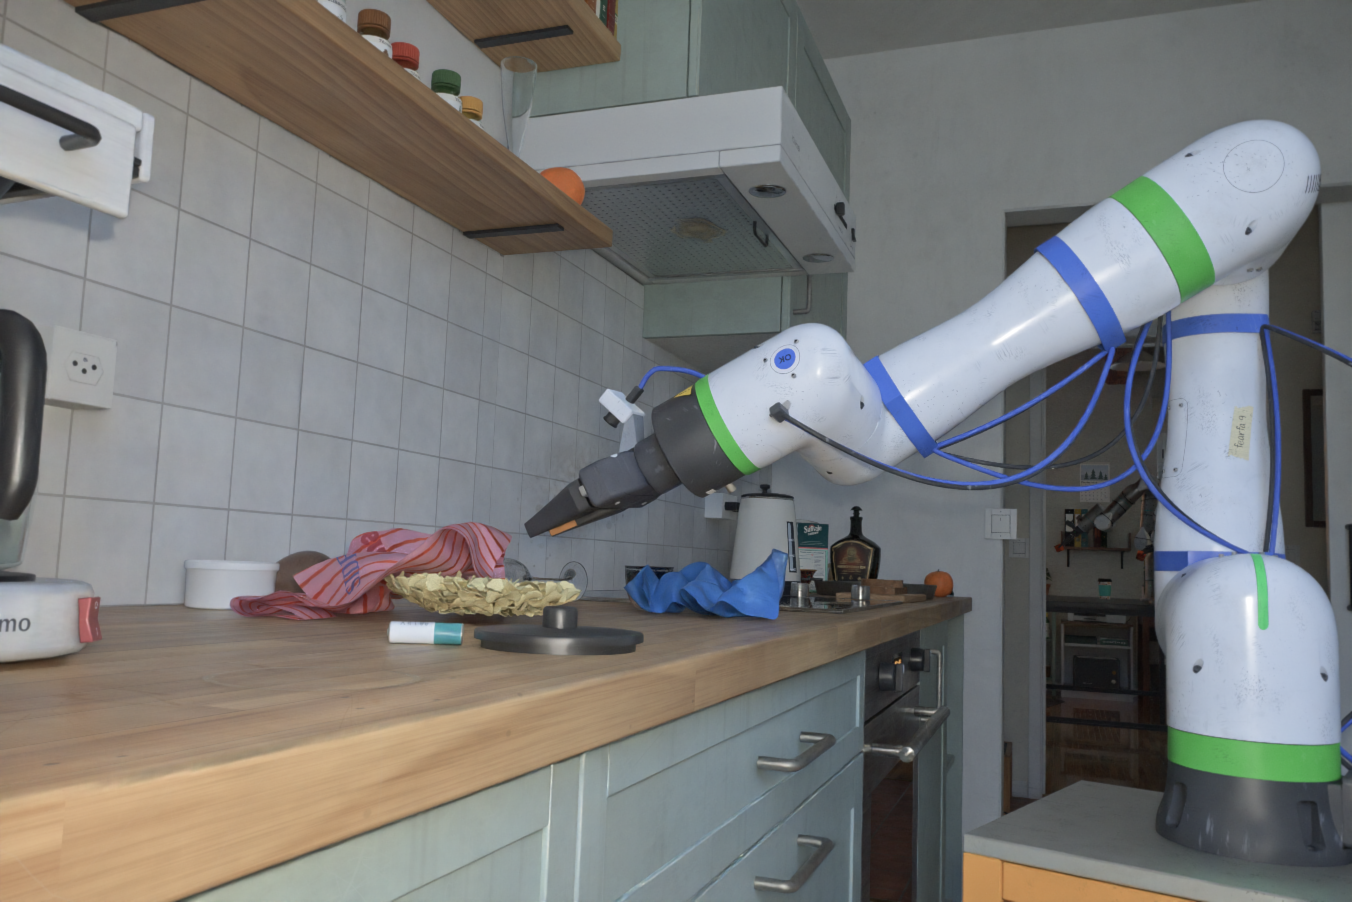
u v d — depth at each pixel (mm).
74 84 540
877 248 3239
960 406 1025
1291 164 921
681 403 981
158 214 1041
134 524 1014
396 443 1414
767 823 947
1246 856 861
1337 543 2877
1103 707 8006
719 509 2623
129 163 557
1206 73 2961
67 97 524
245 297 1152
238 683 468
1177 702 933
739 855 865
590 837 591
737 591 1184
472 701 439
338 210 1300
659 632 920
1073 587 9077
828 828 1195
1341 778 899
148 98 1029
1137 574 8912
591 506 994
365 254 1350
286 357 1213
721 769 831
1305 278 4465
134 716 369
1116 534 9002
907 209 3219
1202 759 902
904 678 1774
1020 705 4680
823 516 3209
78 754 299
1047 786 4896
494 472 1658
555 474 1858
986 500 3047
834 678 1226
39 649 491
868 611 1575
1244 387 1092
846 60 3339
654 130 1614
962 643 2839
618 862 638
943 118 3210
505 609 925
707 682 722
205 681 471
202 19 963
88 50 966
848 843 1328
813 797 1123
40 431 470
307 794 339
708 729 788
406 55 1250
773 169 1571
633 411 1023
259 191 1172
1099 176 3033
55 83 530
